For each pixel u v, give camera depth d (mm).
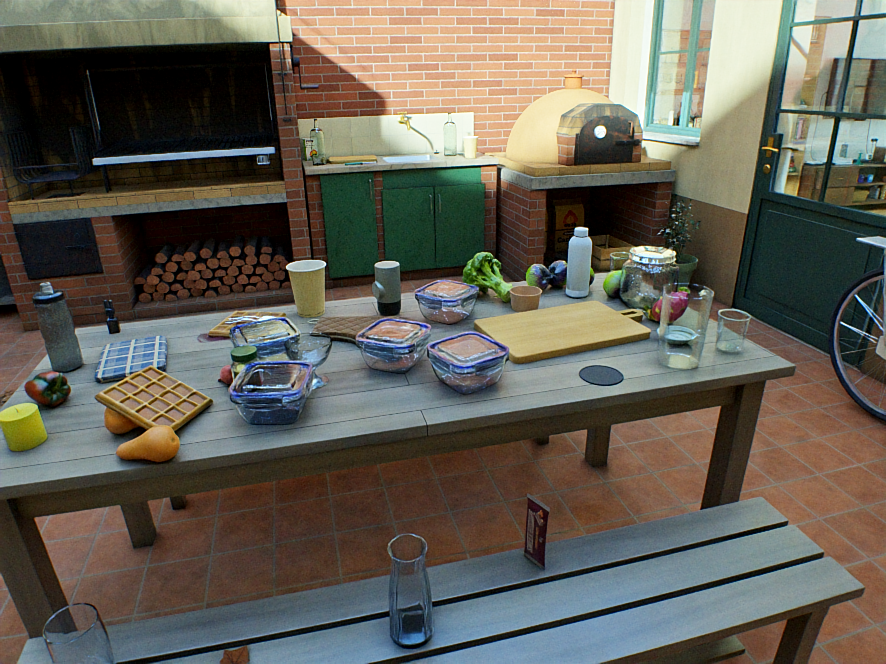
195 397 1231
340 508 2060
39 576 1123
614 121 3865
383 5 4222
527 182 3925
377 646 1030
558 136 3972
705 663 1296
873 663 1423
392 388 1299
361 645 1033
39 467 1044
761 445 2340
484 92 4634
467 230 4398
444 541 1897
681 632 1036
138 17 3230
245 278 4044
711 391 1396
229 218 4442
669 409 1383
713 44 3623
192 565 1816
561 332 1514
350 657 1010
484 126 4736
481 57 4528
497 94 4665
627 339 1487
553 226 4865
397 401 1245
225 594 1707
